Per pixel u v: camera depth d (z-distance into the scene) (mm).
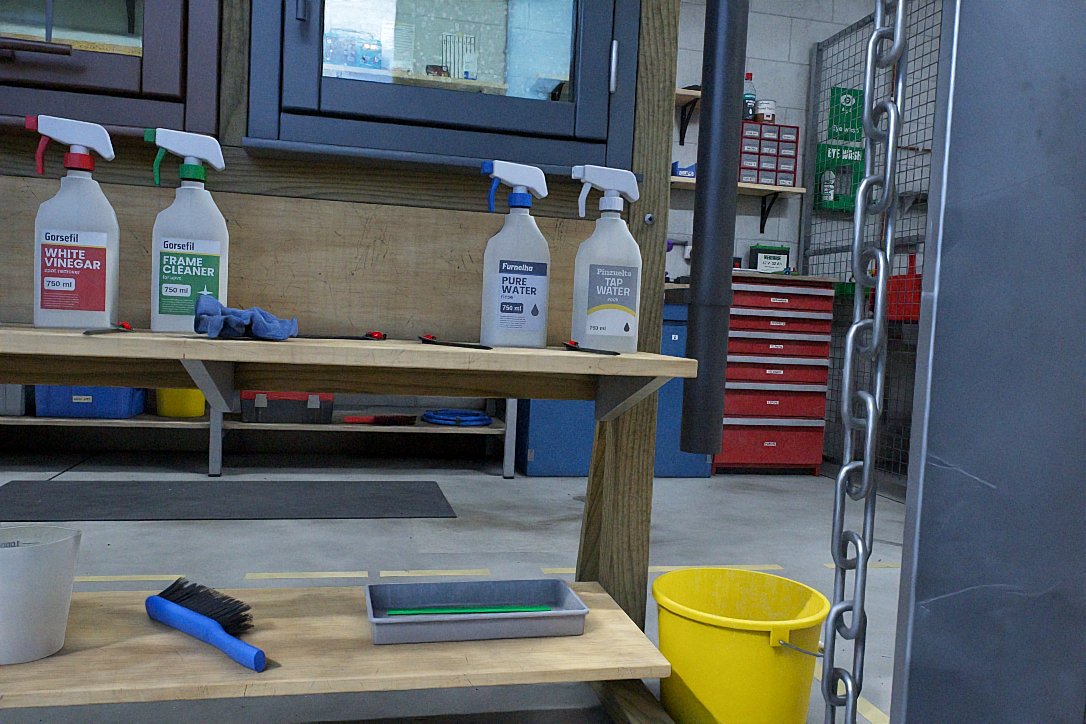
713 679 1317
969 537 170
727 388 3828
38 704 999
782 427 3900
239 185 1293
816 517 3089
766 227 4356
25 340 942
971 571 171
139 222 1262
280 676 1070
